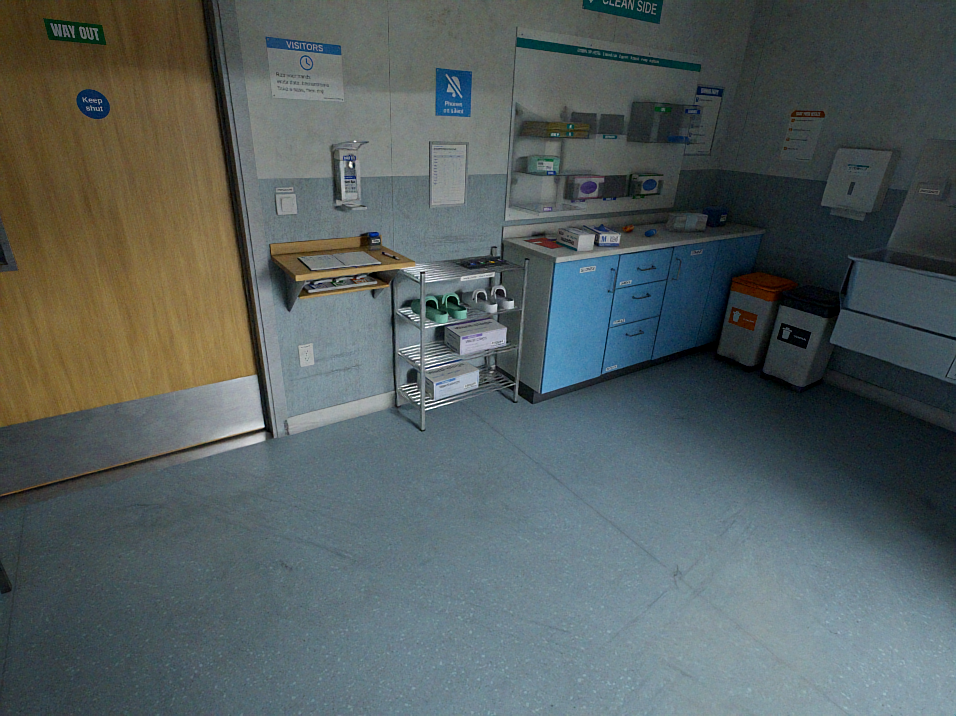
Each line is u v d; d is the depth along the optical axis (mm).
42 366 2109
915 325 2708
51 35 1782
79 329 2132
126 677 1547
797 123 3411
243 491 2304
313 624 1729
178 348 2367
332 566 1950
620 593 1899
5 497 2206
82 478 2335
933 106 2858
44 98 1828
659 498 2390
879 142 3081
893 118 3007
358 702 1510
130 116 1974
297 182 2290
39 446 2206
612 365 3302
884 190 3074
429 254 2793
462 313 2663
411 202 2624
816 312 3202
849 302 2932
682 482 2505
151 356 2317
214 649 1636
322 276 2136
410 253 2727
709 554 2093
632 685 1592
